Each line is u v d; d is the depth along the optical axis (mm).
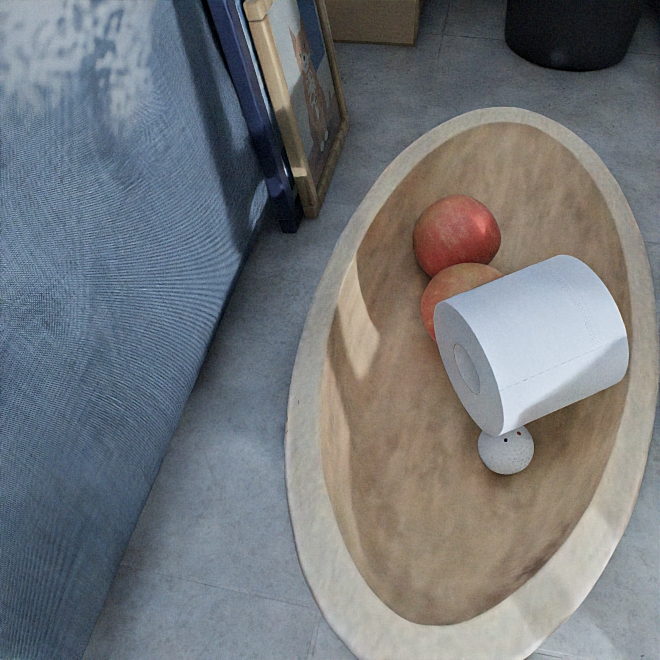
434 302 553
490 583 403
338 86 819
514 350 431
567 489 460
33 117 362
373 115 894
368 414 548
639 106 898
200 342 566
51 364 390
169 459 558
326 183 779
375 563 412
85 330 416
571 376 441
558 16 902
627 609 466
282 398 596
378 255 612
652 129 860
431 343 607
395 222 632
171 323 517
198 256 557
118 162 453
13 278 367
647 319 515
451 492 506
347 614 372
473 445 535
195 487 541
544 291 448
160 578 492
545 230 666
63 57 384
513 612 365
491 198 692
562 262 469
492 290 461
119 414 453
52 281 390
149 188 489
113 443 447
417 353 598
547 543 410
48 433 384
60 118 384
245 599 480
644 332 505
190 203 540
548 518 444
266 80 630
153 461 498
